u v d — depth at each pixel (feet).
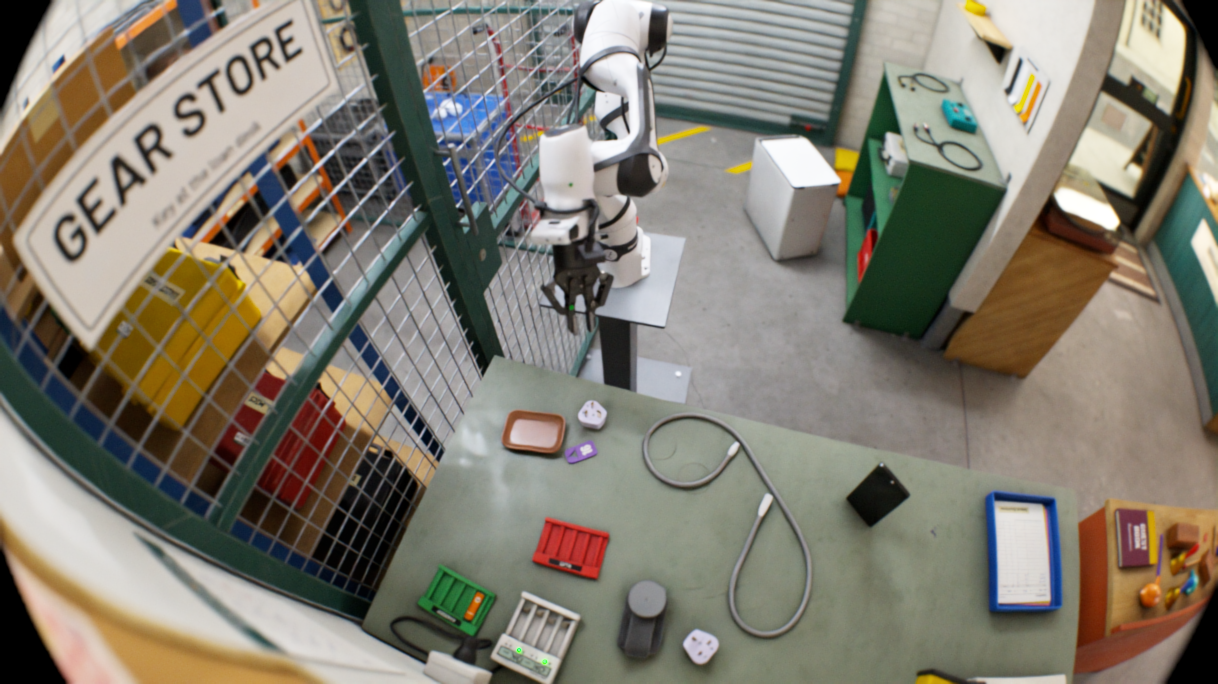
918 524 2.746
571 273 2.867
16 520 0.329
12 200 0.807
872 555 2.661
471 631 2.455
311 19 1.604
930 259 6.051
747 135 10.702
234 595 1.334
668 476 3.047
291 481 2.765
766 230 8.335
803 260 8.279
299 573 2.193
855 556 2.668
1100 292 7.735
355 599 2.711
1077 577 2.336
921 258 6.094
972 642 2.249
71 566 0.463
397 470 3.949
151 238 1.226
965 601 2.411
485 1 10.218
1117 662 3.176
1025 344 6.156
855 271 7.757
